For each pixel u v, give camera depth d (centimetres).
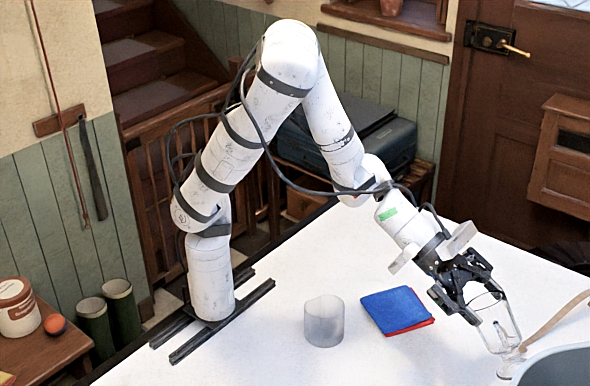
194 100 256.5
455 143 261.9
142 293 261.7
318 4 279.1
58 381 224.0
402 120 265.7
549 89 227.0
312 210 287.9
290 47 93.2
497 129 247.8
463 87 248.1
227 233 131.9
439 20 249.2
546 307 145.9
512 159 250.2
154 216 299.8
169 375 131.8
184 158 309.0
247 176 295.8
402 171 262.5
